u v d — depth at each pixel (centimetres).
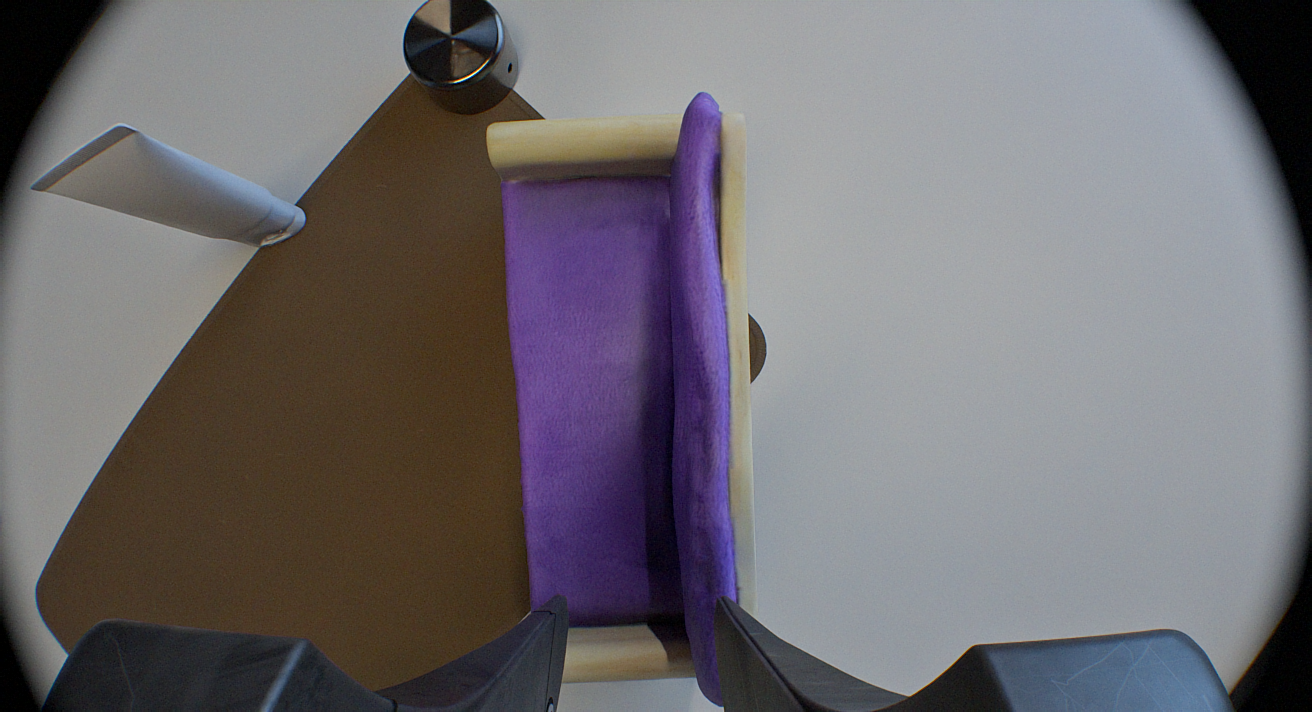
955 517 27.5
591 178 22.1
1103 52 25.8
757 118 26.6
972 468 27.3
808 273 27.0
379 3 26.6
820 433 27.4
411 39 23.7
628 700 28.5
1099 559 27.4
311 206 27.1
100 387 28.3
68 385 28.3
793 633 28.1
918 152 26.4
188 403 27.9
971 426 27.2
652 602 23.3
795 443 27.5
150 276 27.8
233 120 27.2
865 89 26.3
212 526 28.3
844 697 7.6
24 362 28.4
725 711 13.1
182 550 28.5
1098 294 26.6
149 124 27.3
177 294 27.8
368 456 27.8
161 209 20.0
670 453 22.9
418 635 28.4
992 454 27.3
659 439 22.7
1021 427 27.1
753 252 27.0
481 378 27.4
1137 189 26.2
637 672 21.6
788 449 27.5
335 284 27.3
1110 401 26.9
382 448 27.8
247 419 27.9
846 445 27.4
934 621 27.9
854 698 7.5
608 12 26.4
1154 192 26.2
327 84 27.0
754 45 26.3
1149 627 27.6
